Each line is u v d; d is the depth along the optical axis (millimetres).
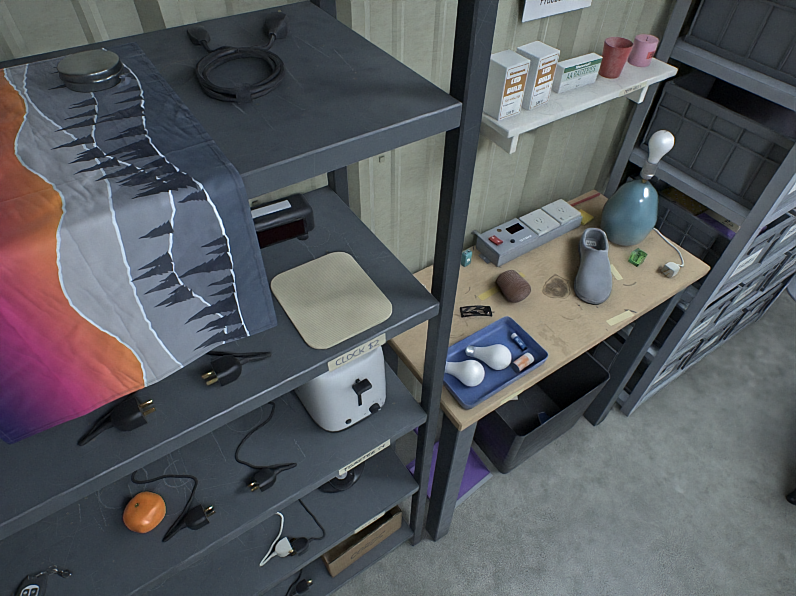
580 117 1507
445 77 1126
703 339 2070
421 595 1670
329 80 613
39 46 696
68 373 503
